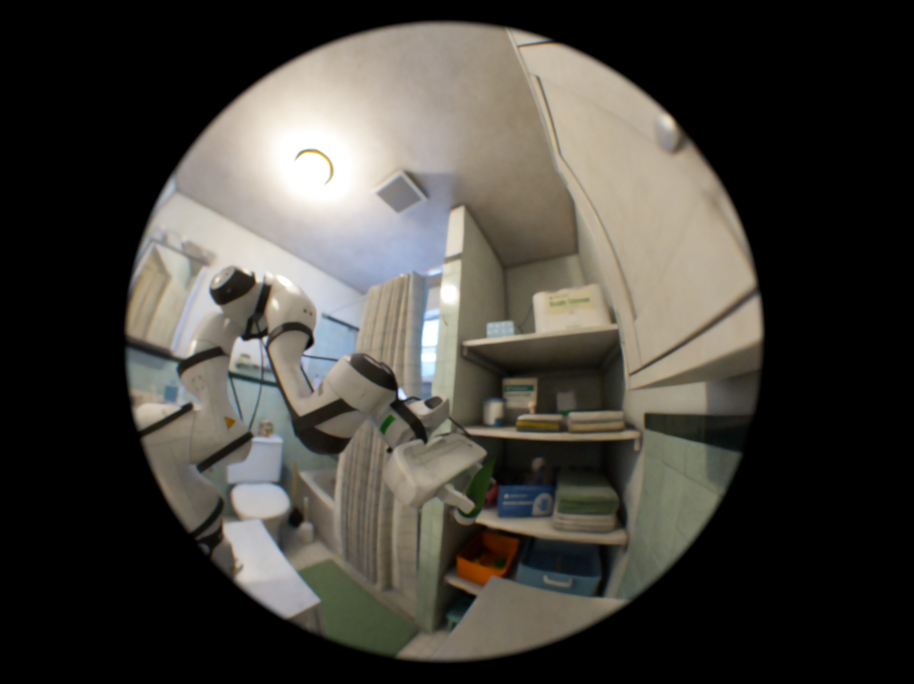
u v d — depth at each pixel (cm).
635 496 37.4
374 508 76.5
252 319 35.4
